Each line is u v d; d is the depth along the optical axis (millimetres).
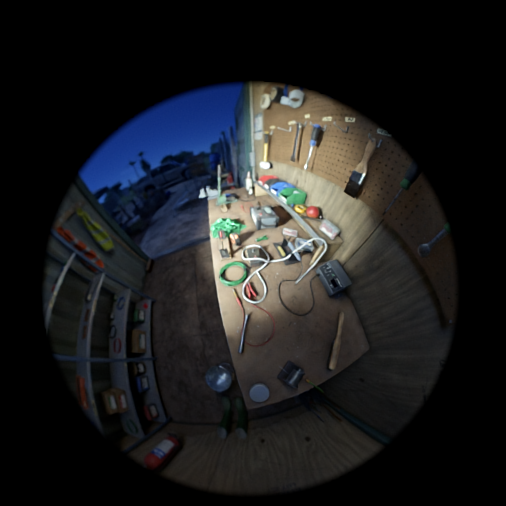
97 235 600
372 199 193
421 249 88
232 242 636
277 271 538
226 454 333
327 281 461
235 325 437
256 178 1045
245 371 360
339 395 544
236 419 801
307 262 559
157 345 1172
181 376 1018
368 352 352
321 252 455
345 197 303
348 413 396
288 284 506
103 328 674
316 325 421
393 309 235
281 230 676
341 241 411
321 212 475
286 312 452
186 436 496
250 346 401
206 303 1424
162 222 2554
